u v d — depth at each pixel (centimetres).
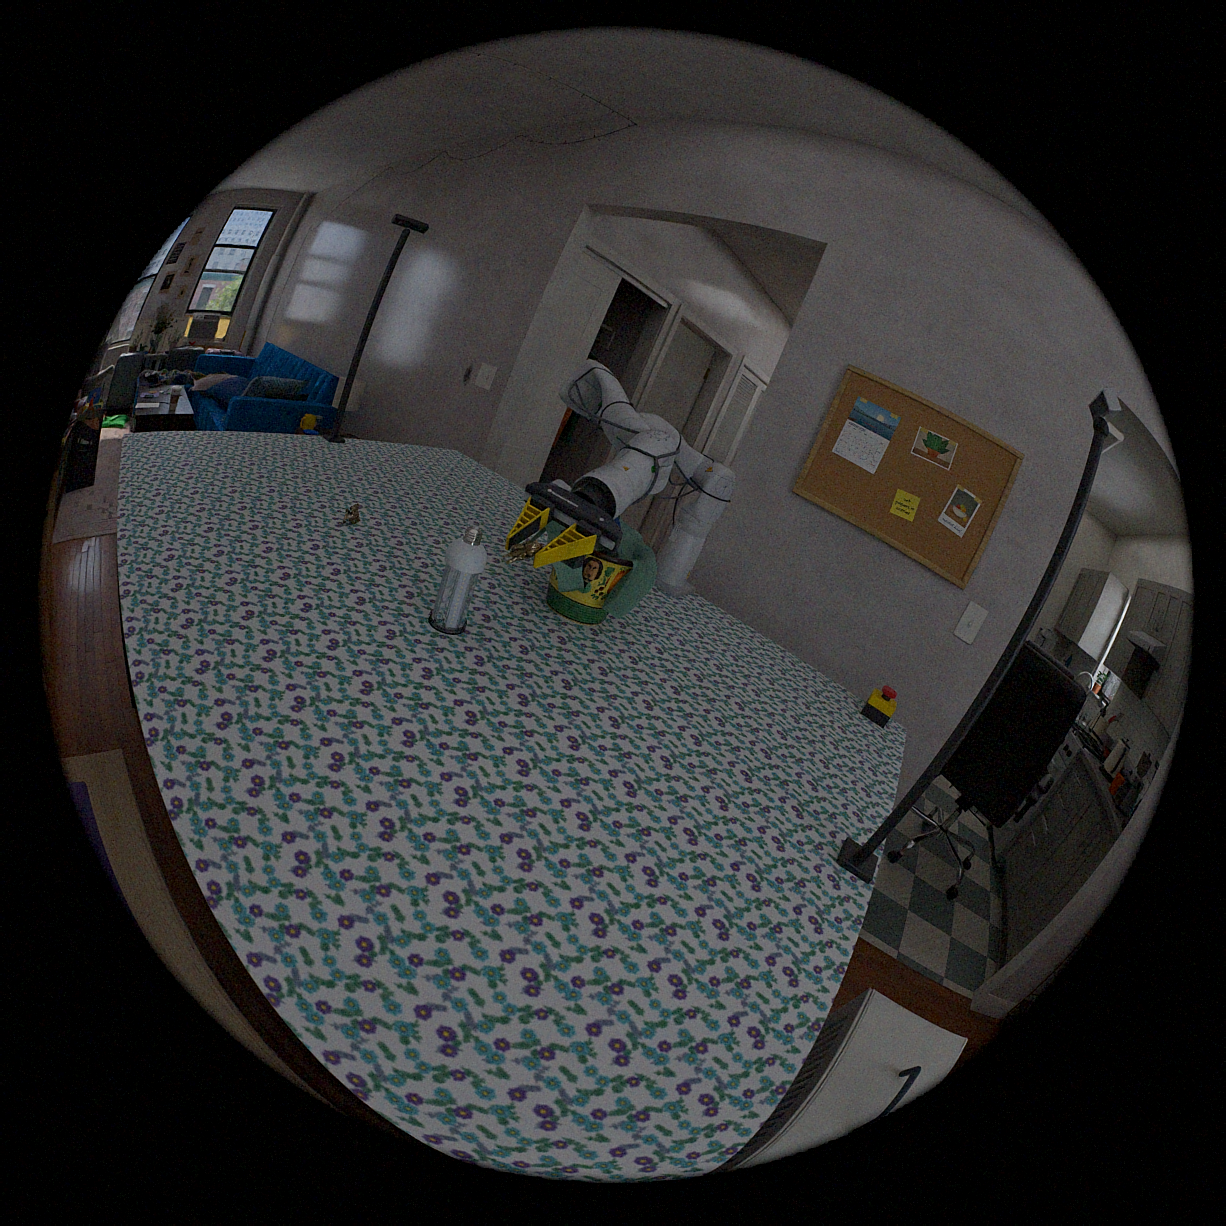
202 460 91.7
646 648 98.9
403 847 40.7
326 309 326.9
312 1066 57.4
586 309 262.3
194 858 27.6
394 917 33.9
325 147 221.4
